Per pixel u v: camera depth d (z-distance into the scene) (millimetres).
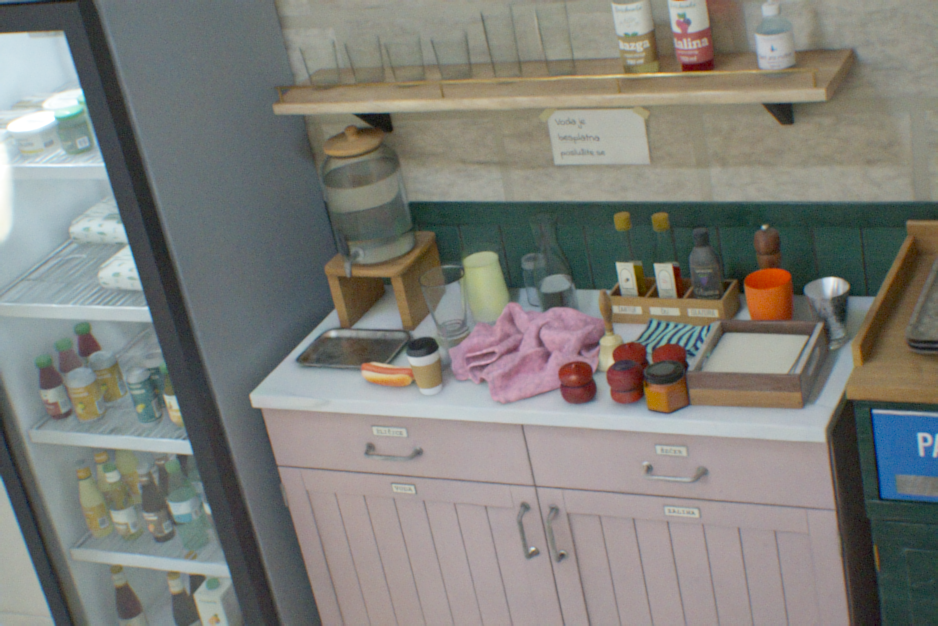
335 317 3974
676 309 3606
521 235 3869
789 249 3614
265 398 3709
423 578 3809
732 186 3598
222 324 3694
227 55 3679
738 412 3280
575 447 3456
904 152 3410
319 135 3970
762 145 3528
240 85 3724
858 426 3145
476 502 3632
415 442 3622
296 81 3923
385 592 3878
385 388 3630
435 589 3810
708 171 3609
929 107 3349
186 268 3577
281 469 3819
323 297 4042
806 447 3234
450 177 3876
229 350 3720
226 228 3696
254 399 3723
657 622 3594
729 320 3453
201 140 3608
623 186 3706
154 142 3471
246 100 3746
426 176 3900
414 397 3572
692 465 3360
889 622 3324
